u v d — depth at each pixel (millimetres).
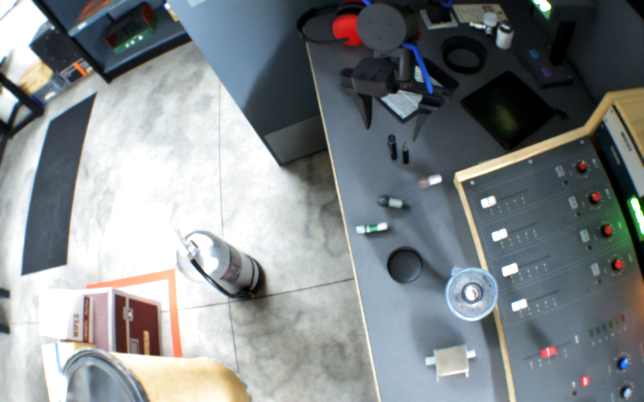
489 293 461
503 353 499
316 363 1281
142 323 1339
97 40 2134
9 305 1758
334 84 787
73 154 2086
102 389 731
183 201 1691
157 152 1862
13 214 2089
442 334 547
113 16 2305
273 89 1191
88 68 2413
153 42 2141
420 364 536
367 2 425
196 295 1489
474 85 713
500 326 505
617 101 418
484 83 710
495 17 716
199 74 2036
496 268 535
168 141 1873
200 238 1121
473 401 490
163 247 1618
